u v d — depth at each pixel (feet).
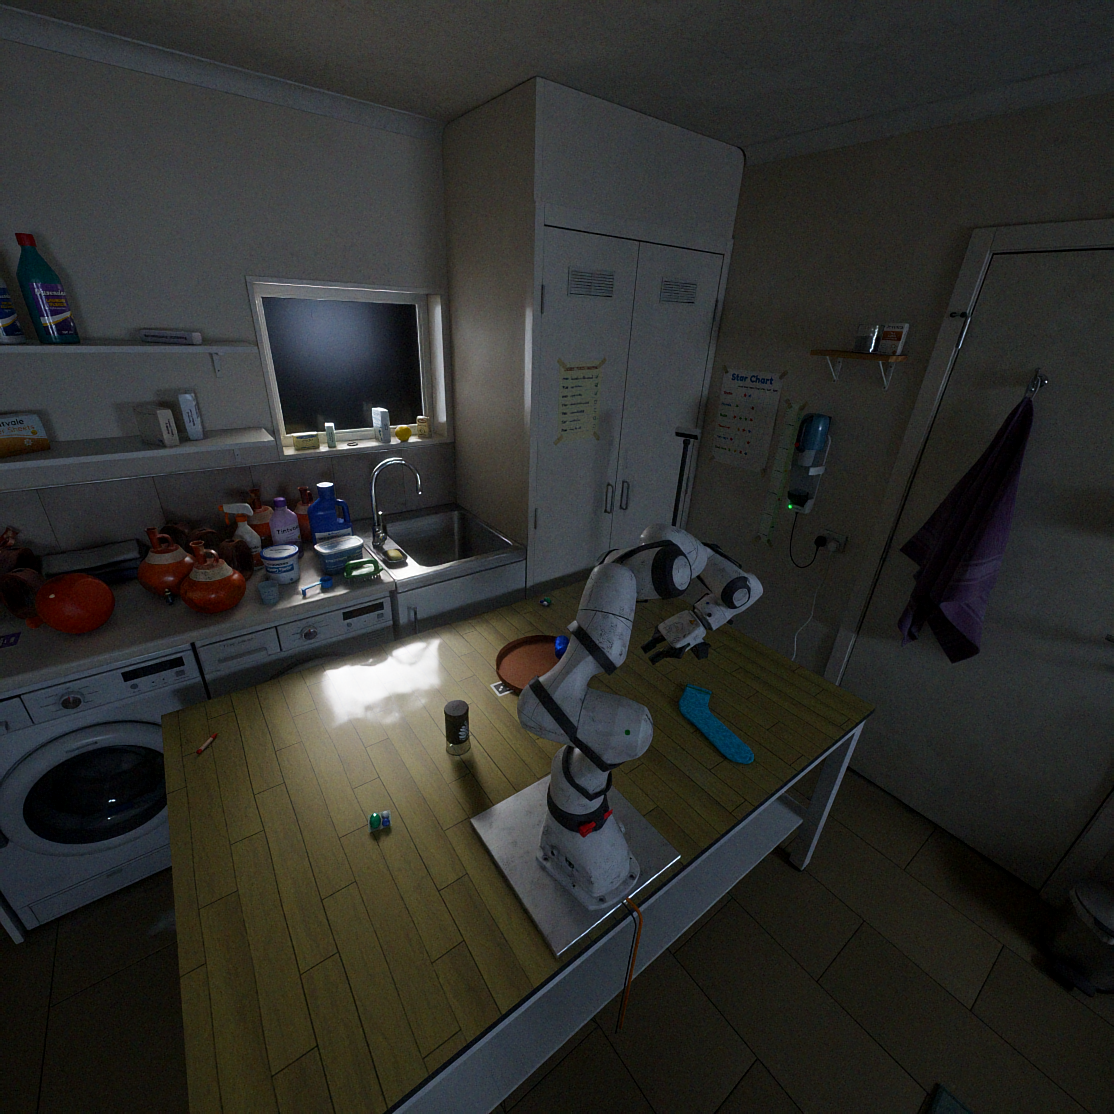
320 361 7.017
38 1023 4.527
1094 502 4.892
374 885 3.308
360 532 7.209
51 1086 4.173
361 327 7.161
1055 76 4.398
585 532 7.568
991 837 6.241
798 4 3.631
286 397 6.936
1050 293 4.817
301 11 4.022
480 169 5.944
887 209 5.666
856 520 6.668
